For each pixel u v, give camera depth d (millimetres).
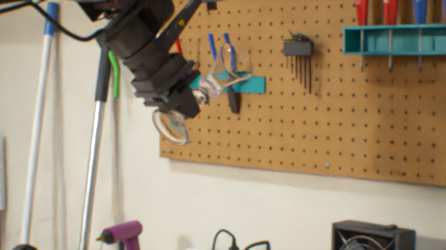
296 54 1427
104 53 1789
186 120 1648
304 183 1496
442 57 1273
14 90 2085
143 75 1105
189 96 1110
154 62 1098
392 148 1342
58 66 1957
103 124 1857
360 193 1418
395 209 1373
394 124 1337
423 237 1340
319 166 1441
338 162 1414
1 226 2162
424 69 1296
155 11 1118
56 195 1989
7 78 2104
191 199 1686
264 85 1508
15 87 2082
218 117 1593
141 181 1783
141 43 1090
